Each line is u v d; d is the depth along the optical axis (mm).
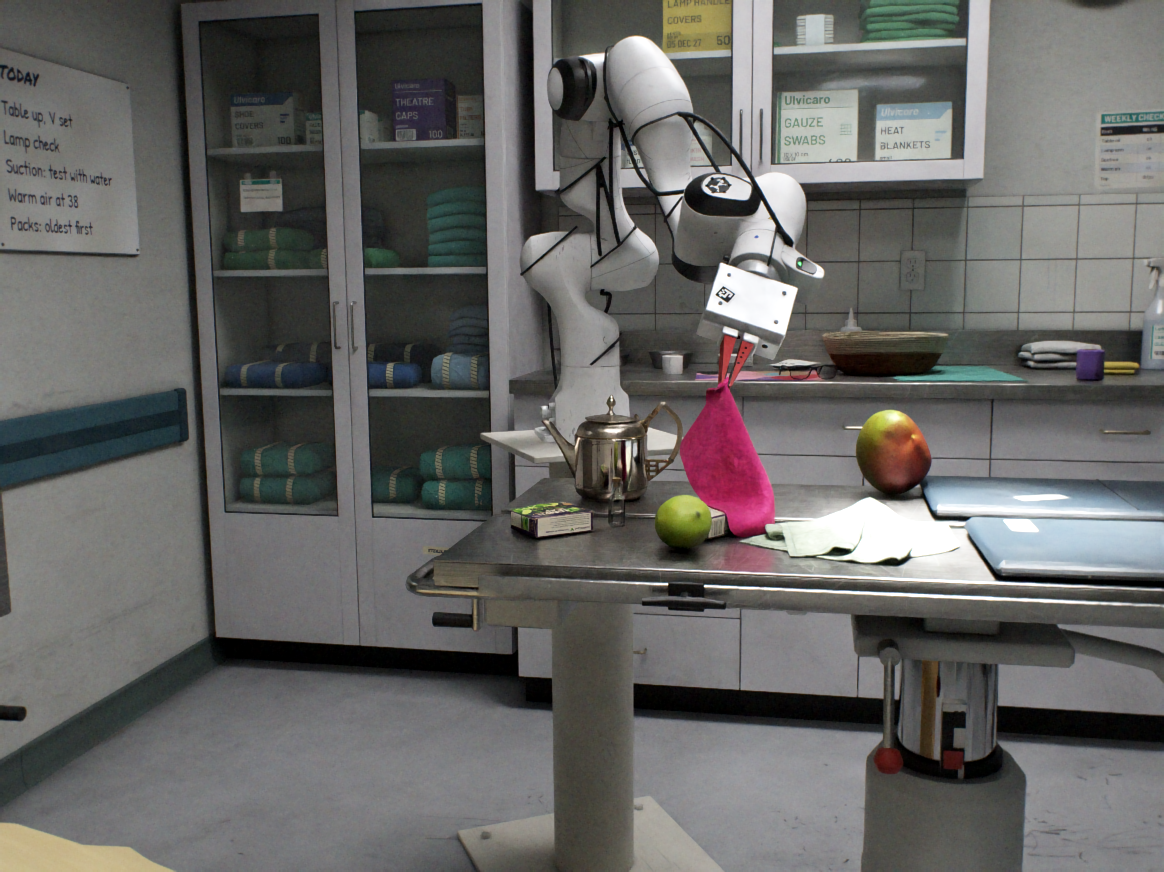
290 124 3162
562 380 2101
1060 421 2692
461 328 3145
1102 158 3144
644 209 3414
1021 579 1217
